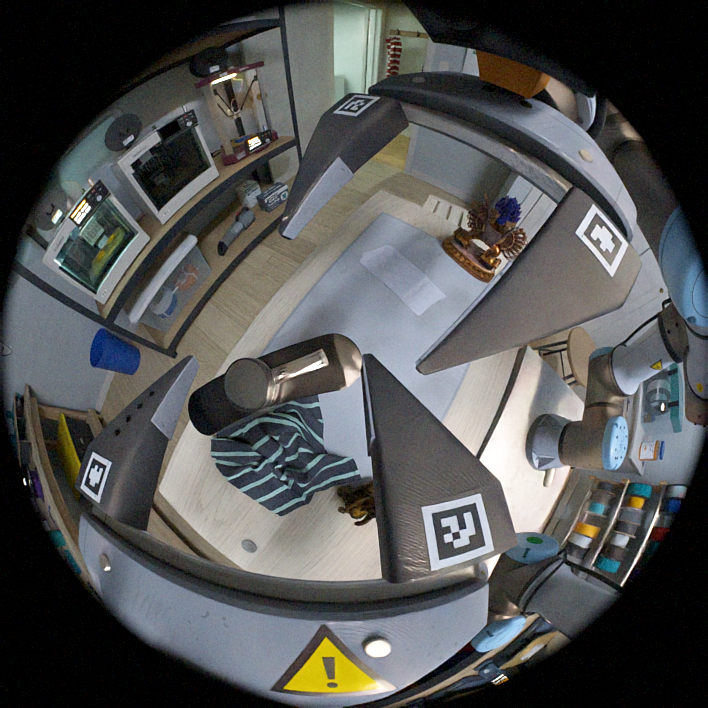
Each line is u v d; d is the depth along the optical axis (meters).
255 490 0.283
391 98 0.053
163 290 1.031
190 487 0.283
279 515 0.277
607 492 0.505
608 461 0.154
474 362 0.357
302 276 0.392
